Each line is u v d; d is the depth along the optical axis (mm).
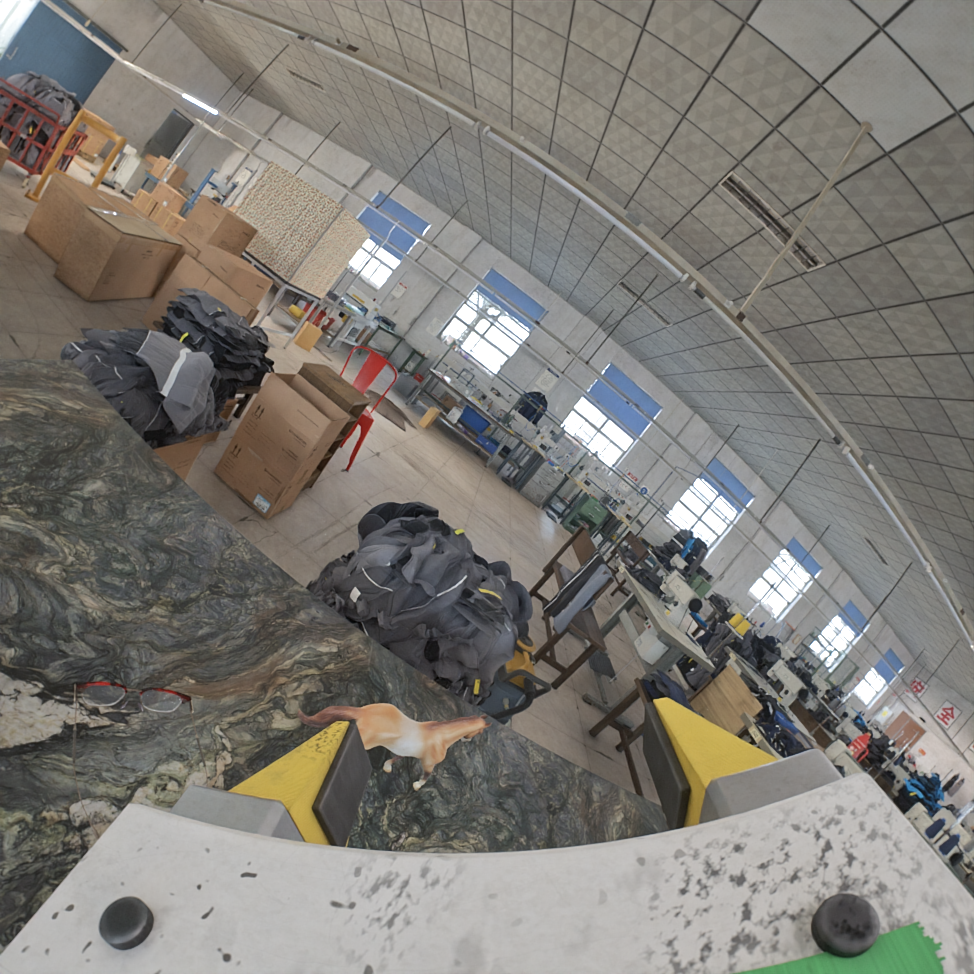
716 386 8266
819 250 3053
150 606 477
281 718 494
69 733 271
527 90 3820
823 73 1613
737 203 3382
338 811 73
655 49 2336
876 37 1171
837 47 1392
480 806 572
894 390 3659
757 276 4167
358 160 10289
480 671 1302
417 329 11139
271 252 4132
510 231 8801
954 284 2051
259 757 421
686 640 2736
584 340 10937
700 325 6444
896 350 3182
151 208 5273
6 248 1844
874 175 1964
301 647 634
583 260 7585
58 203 2167
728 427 9967
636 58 2540
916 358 3003
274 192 4018
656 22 2081
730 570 11780
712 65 2154
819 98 1795
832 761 1554
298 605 713
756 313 4844
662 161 3605
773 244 3497
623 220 1900
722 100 2402
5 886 131
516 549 4869
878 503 6121
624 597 6545
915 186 1757
